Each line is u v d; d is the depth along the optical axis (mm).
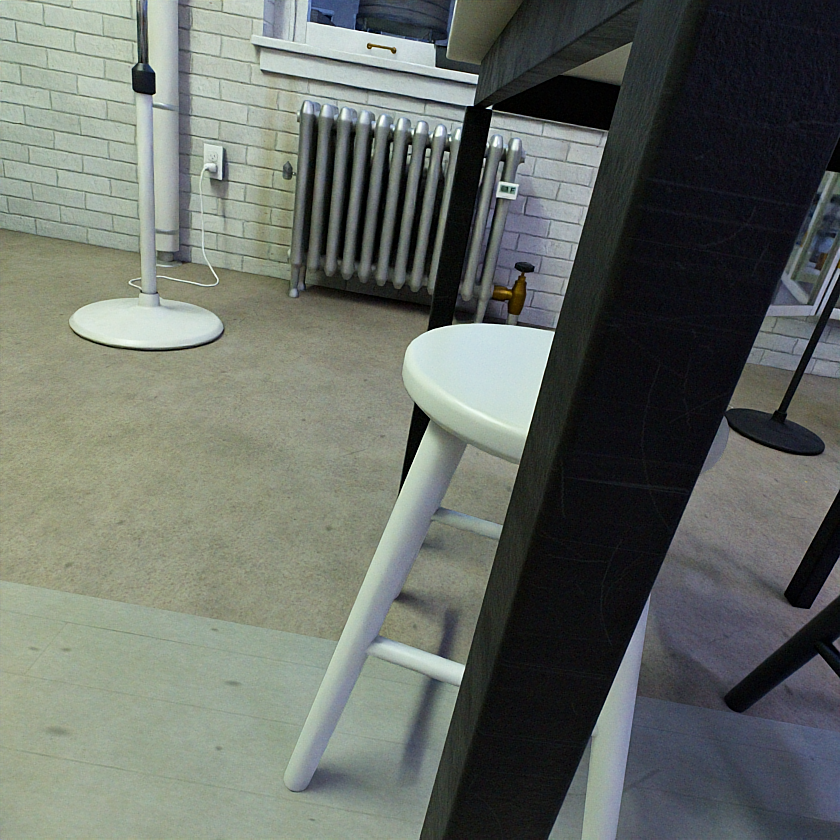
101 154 2300
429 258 2367
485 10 440
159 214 2253
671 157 103
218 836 570
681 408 122
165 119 2124
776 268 110
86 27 2129
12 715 643
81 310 1681
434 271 2148
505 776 170
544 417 143
